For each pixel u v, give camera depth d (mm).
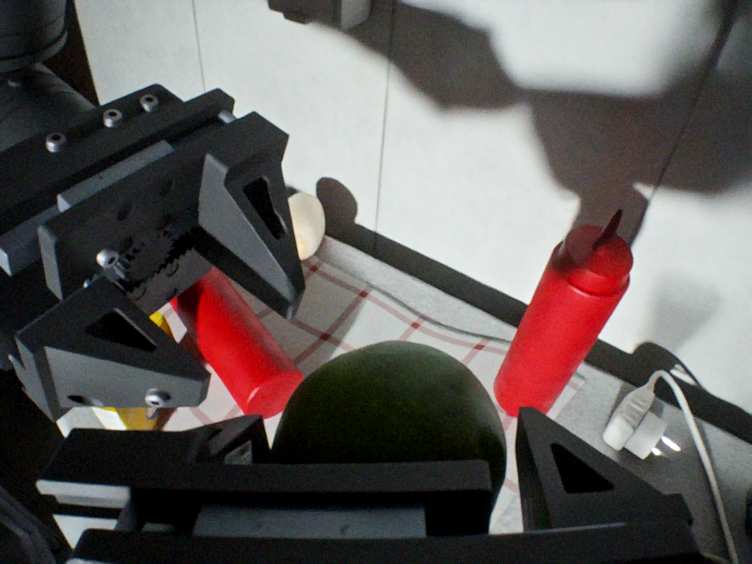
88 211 141
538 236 516
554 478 126
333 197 639
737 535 389
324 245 584
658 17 344
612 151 425
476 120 476
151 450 105
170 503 103
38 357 140
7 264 136
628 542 80
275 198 187
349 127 560
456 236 573
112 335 163
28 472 1213
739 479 424
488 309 613
